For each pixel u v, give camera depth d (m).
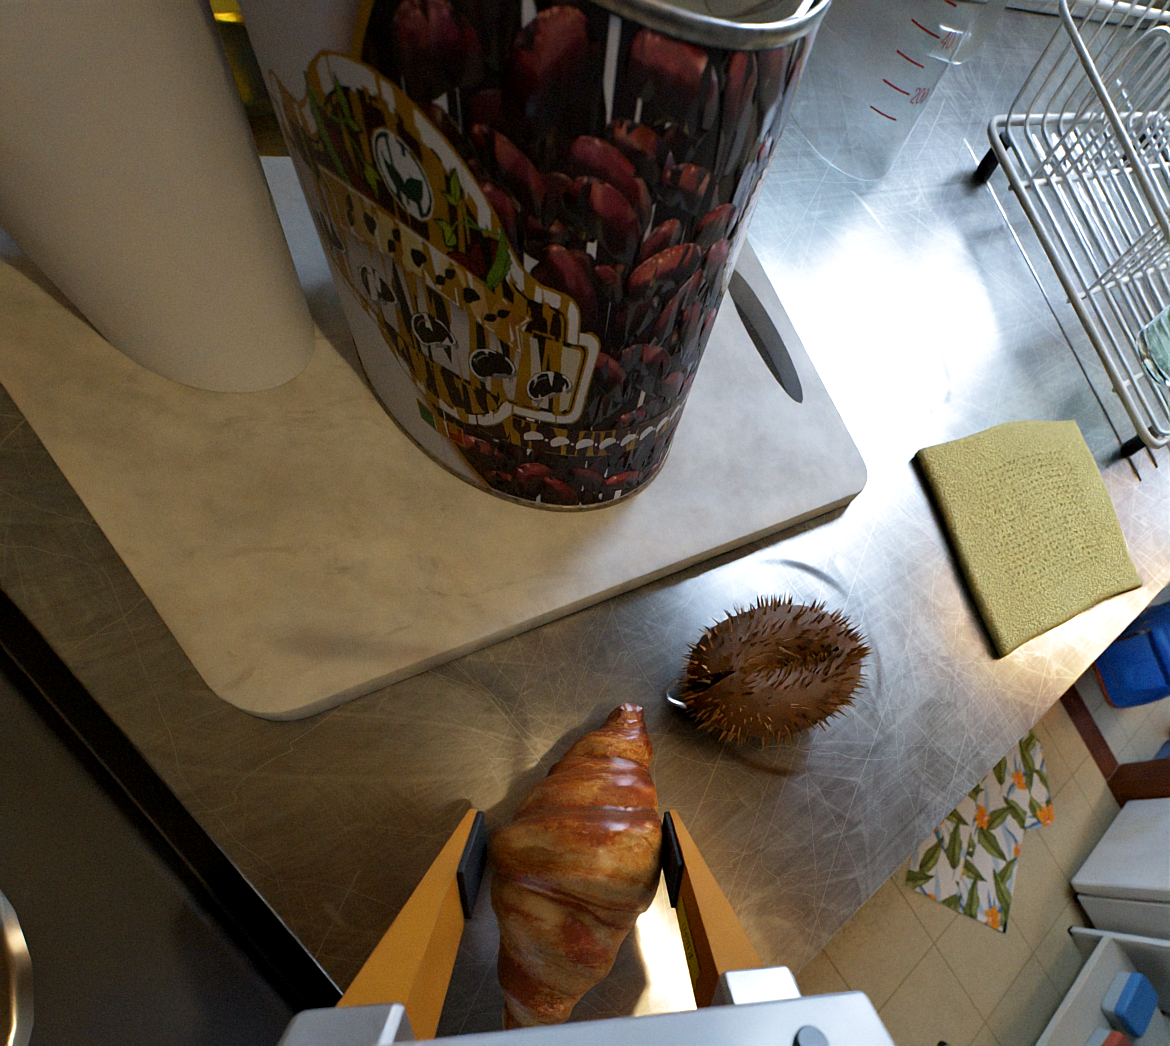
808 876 0.225
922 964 1.246
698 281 0.127
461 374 0.137
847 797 0.239
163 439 0.146
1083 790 1.600
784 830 0.223
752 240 0.266
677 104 0.089
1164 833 1.390
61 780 0.146
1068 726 1.617
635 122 0.090
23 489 0.141
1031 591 0.312
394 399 0.160
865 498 0.273
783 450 0.240
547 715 0.189
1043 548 0.325
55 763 0.146
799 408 0.248
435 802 0.170
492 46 0.079
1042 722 1.567
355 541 0.162
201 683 0.150
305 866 0.154
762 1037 0.081
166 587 0.142
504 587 0.179
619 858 0.151
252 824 0.150
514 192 0.097
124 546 0.139
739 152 0.104
